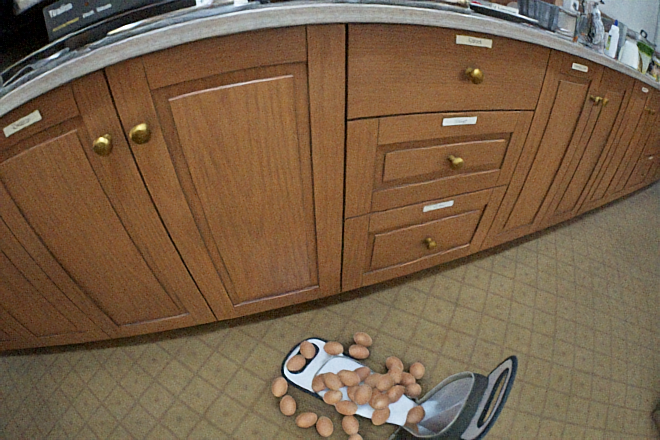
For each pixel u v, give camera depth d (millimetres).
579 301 905
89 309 649
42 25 458
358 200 655
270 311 967
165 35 313
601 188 1035
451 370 794
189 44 349
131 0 388
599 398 618
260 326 928
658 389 541
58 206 440
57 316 633
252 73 416
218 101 427
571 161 799
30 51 436
